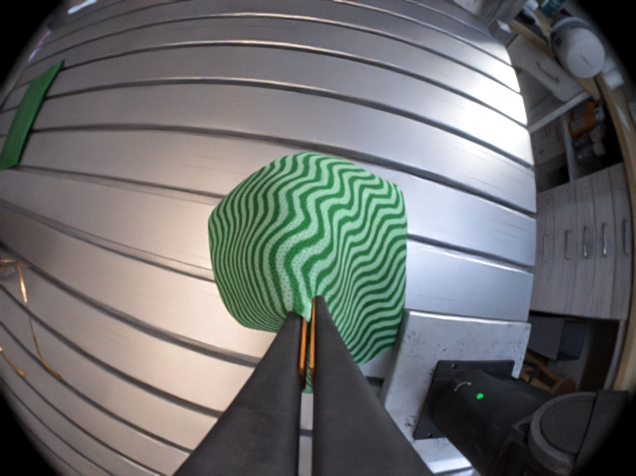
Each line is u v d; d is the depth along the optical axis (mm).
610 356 627
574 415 57
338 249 128
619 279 449
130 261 180
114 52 206
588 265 621
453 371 166
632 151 397
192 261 184
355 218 151
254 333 181
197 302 181
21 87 192
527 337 177
